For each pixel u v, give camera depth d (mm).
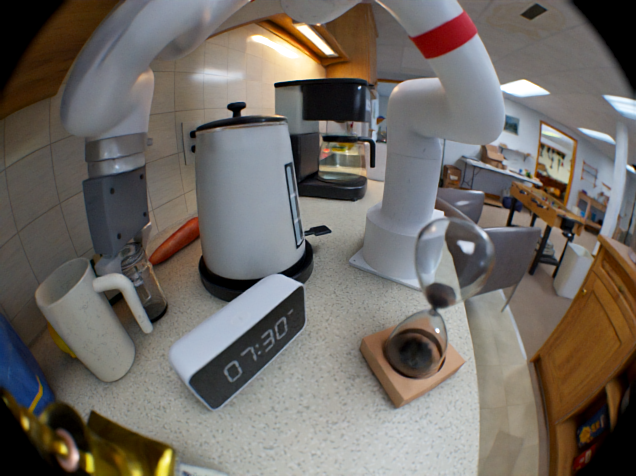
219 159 219
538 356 831
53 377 99
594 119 1022
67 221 220
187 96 435
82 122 85
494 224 2768
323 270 354
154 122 371
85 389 118
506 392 769
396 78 3607
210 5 99
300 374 201
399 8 92
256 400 172
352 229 476
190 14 89
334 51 1039
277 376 198
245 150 223
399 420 151
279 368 207
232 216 246
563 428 289
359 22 1084
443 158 3937
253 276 280
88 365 123
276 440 138
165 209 469
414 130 253
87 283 131
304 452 129
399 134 262
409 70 3200
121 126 134
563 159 5242
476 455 96
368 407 167
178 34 101
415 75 3448
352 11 1040
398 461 114
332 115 521
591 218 2680
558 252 2022
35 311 138
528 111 2793
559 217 1298
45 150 138
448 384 175
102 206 144
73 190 223
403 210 299
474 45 102
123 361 161
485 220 2883
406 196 289
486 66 114
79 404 96
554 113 2129
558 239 2380
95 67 65
